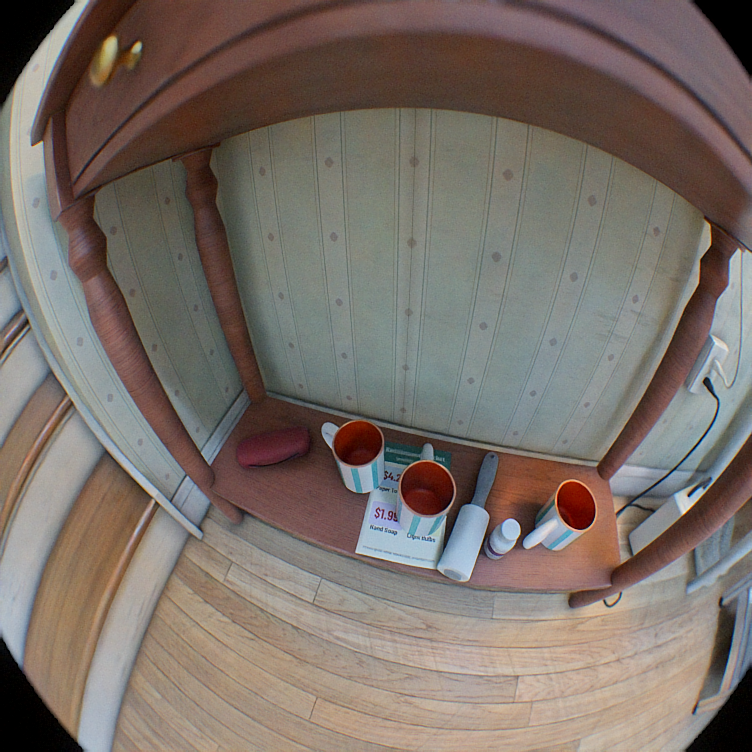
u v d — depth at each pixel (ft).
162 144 0.502
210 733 0.645
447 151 0.997
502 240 1.160
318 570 1.681
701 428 1.224
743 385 0.833
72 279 0.699
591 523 1.052
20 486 0.522
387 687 1.121
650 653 0.771
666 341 1.071
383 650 1.304
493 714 0.905
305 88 0.428
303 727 0.870
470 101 0.555
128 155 0.399
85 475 1.246
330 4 0.168
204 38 0.183
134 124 0.277
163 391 1.112
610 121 0.293
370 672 1.195
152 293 1.272
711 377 0.930
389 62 0.303
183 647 1.077
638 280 0.987
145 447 1.329
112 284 0.729
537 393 1.595
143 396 0.975
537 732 0.711
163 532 1.443
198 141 0.742
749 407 0.850
